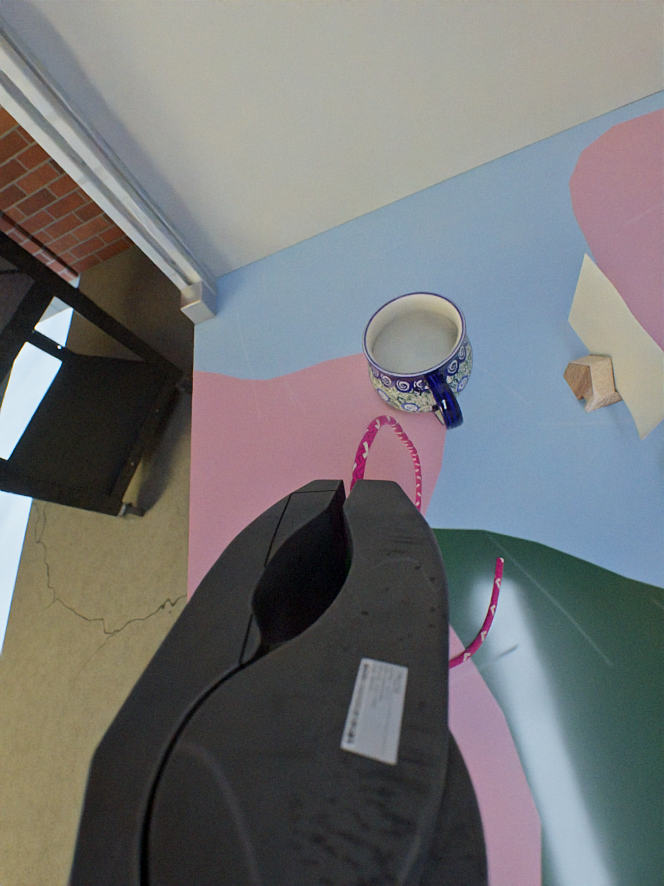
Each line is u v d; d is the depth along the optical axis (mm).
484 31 355
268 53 349
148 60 342
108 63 340
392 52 361
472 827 60
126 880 51
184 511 1331
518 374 353
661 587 260
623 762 234
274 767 61
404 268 451
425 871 56
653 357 233
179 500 1357
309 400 425
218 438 451
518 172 446
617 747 237
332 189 474
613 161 406
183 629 87
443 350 373
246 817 56
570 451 313
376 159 449
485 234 428
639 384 260
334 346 442
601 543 281
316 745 63
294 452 406
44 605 1392
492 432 341
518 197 432
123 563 1338
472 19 346
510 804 244
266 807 56
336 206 495
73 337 2033
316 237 528
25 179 1783
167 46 335
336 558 138
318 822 54
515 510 310
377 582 91
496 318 383
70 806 1072
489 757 257
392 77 379
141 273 2037
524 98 410
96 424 1381
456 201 463
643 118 413
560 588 280
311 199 482
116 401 1391
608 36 369
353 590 89
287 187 465
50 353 1569
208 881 50
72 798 1079
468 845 58
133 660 1180
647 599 260
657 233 357
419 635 77
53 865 1025
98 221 2018
